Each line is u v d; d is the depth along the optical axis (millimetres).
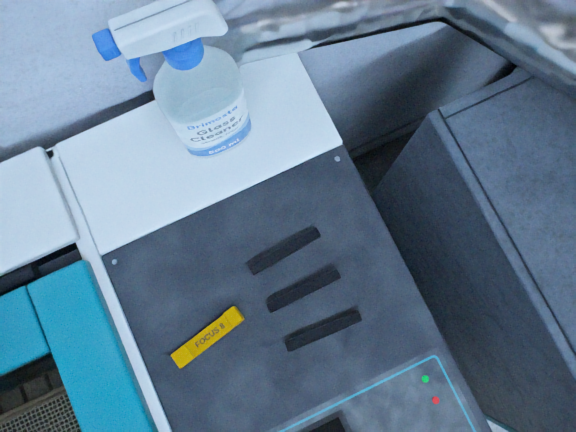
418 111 1489
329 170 606
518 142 609
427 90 1326
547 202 595
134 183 607
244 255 590
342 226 594
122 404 540
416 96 1332
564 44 478
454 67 1245
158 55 639
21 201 589
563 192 597
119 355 550
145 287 585
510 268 590
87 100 662
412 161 738
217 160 611
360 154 1637
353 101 1143
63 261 594
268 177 608
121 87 669
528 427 772
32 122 653
